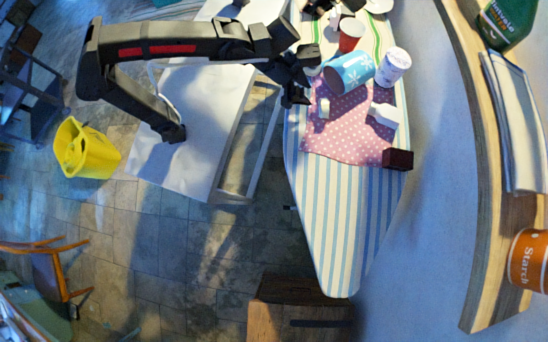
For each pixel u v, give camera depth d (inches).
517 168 6.05
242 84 25.17
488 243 6.98
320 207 22.75
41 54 78.63
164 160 24.79
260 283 46.08
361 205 22.46
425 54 20.84
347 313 33.39
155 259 58.15
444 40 16.42
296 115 24.03
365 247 21.92
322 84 24.24
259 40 13.39
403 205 28.01
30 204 65.17
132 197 60.79
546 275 3.74
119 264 58.77
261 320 34.30
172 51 11.57
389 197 22.31
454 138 17.27
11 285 51.54
